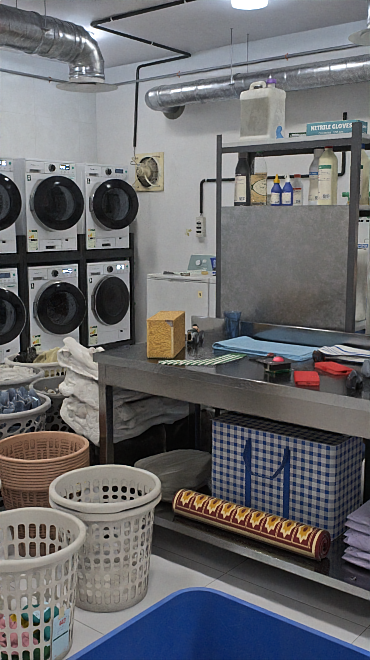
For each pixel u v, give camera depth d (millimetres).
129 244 7467
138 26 5987
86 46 5103
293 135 3249
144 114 7392
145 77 7325
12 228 6275
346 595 2713
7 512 2494
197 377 2707
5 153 6963
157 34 6248
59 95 7412
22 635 2311
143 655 1275
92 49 5145
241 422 2974
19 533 2981
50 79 7261
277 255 3286
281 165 6436
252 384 2548
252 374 2639
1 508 3389
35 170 6441
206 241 7075
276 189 3335
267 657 1283
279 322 3321
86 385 3284
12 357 4805
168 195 7315
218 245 3492
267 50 6389
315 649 1219
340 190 6099
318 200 3181
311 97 6169
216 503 2847
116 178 7204
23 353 4698
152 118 7330
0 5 4563
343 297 3099
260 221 3322
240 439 2938
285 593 2727
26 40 4734
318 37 6063
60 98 7425
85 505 2478
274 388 2491
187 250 7241
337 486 2721
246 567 2930
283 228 3249
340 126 3113
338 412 2362
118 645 1224
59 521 2489
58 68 7378
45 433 3232
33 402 3490
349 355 2839
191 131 7033
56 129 7423
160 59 7174
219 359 2897
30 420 3605
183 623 1357
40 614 2209
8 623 2191
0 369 4122
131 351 3095
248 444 2907
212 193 6959
